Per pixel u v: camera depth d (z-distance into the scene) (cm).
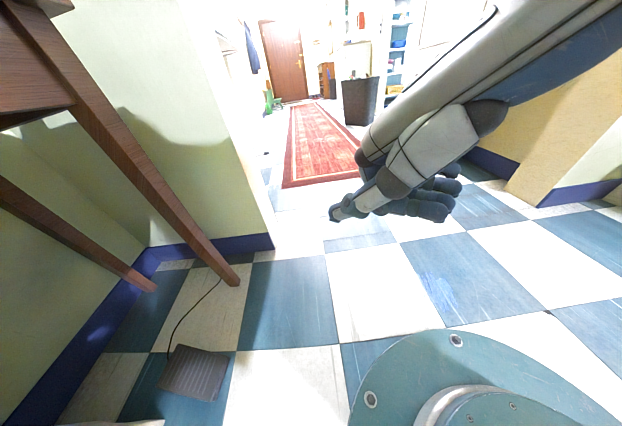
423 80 6.9
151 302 58.5
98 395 38.7
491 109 5.6
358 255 62.1
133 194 51.0
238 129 47.7
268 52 433.8
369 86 158.2
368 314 46.1
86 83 21.4
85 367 42.5
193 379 36.3
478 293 44.4
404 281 51.5
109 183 47.9
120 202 52.8
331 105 343.2
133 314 55.6
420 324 41.8
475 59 5.2
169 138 40.8
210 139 41.8
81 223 48.2
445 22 83.3
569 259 46.0
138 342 48.1
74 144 39.7
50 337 38.0
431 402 26.8
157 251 69.0
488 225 61.4
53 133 37.5
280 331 46.3
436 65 6.5
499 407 21.3
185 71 32.3
